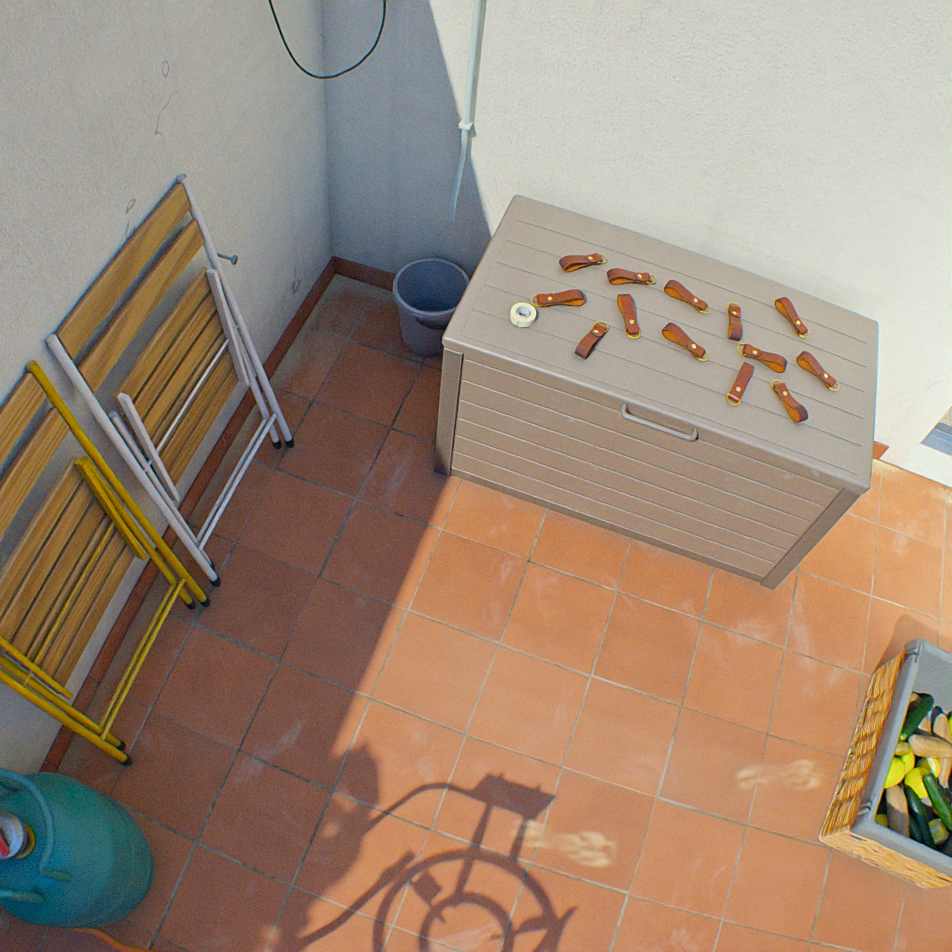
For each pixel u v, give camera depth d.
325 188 2.285
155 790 1.751
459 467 2.204
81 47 1.095
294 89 1.858
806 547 1.935
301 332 2.465
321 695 1.913
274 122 1.830
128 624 1.939
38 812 1.276
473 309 1.823
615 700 1.963
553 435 1.937
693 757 1.899
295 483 2.201
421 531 2.159
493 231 2.245
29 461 1.301
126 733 1.812
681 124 1.766
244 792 1.774
